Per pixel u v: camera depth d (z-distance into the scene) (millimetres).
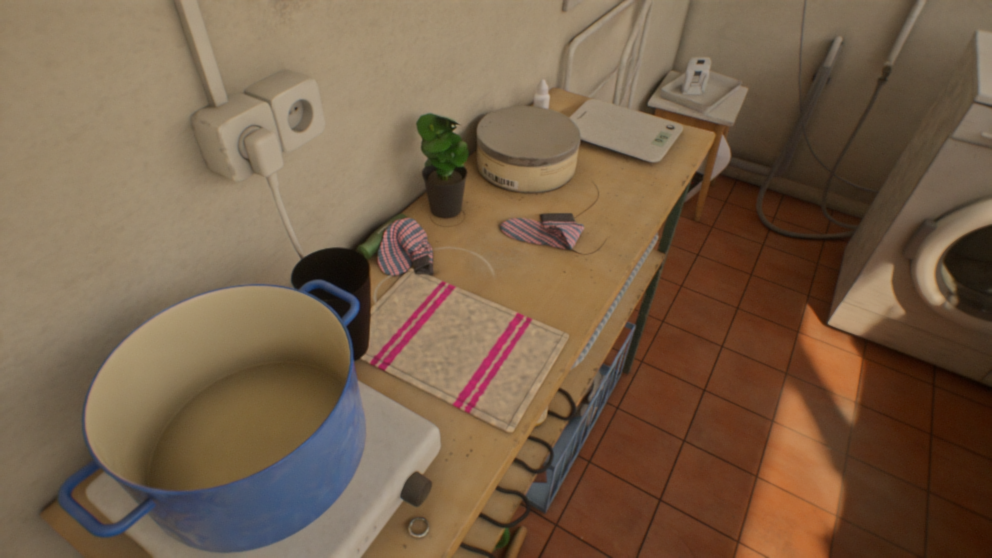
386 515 578
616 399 1698
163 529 506
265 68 651
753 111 2347
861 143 2207
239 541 492
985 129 1368
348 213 884
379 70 820
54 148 495
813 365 1810
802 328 1921
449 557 599
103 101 515
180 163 604
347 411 507
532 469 989
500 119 1086
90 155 523
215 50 590
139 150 561
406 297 840
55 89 479
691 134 1211
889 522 1453
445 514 615
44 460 599
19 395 550
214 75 586
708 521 1442
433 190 939
